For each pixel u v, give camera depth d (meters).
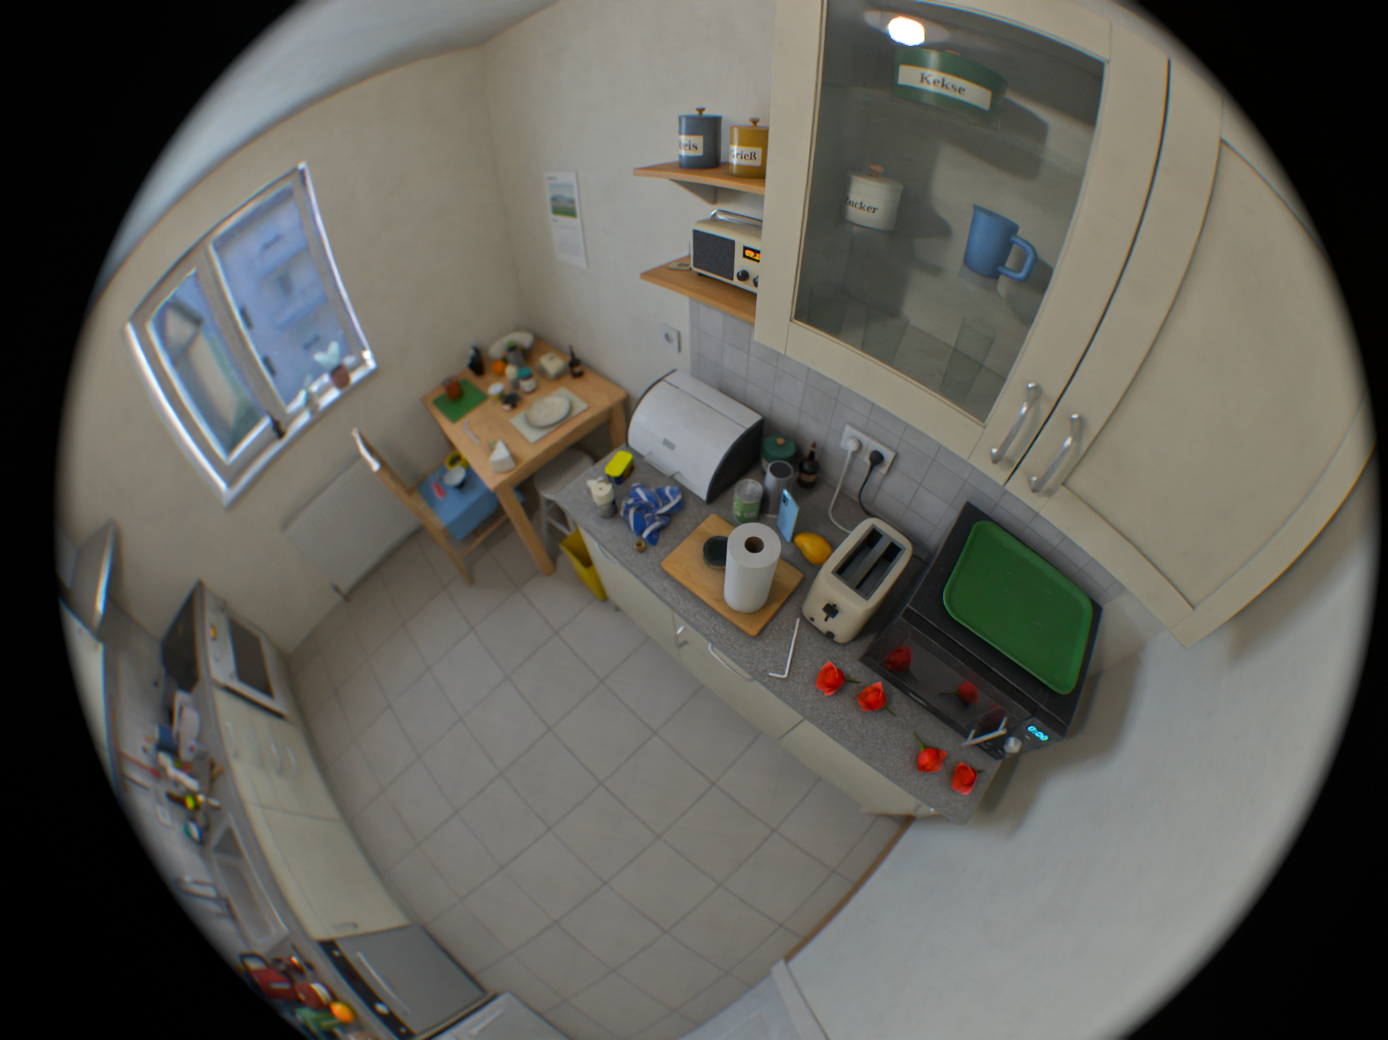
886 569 1.025
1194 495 0.321
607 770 1.623
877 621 1.094
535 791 1.533
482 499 1.892
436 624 1.954
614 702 1.805
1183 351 0.256
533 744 1.662
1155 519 0.392
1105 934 0.215
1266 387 0.158
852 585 0.943
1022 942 0.385
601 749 1.676
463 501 1.853
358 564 1.904
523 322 2.133
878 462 1.127
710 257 0.936
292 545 1.533
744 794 1.583
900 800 1.068
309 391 1.295
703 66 0.640
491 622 1.988
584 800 1.534
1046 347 0.408
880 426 1.084
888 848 1.379
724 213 0.860
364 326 1.391
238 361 0.917
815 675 1.012
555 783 1.566
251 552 1.292
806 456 1.362
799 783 1.608
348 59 0.299
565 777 1.587
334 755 1.425
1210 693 0.382
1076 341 0.370
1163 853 0.246
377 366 1.565
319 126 0.566
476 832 1.373
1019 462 0.555
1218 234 0.127
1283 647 0.196
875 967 0.692
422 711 1.677
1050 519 0.542
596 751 1.669
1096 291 0.311
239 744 0.761
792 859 1.404
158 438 0.580
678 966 1.081
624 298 1.477
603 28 0.627
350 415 1.566
